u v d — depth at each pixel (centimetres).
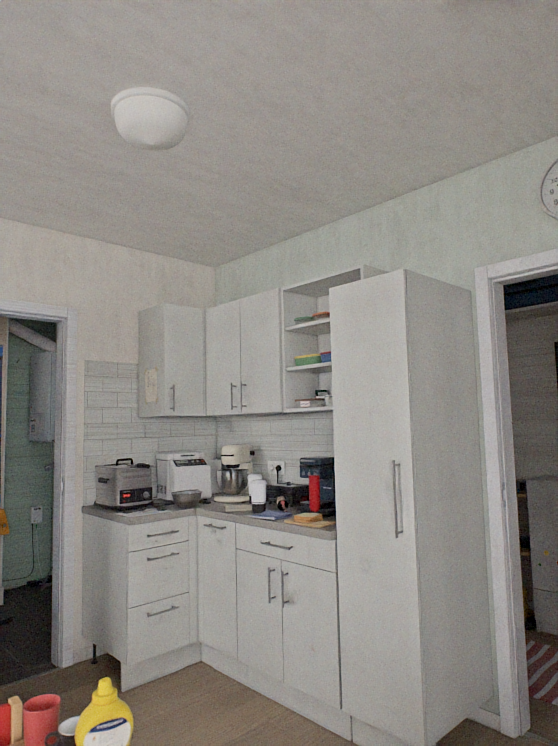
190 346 344.0
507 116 211.2
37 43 165.3
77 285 329.1
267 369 306.0
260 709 254.1
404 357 209.5
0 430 421.1
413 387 209.7
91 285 335.4
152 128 194.5
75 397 320.8
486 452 241.1
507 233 240.4
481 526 239.0
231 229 327.2
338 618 228.4
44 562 480.3
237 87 189.5
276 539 257.7
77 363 324.9
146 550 283.1
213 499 336.5
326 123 213.6
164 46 168.1
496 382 241.4
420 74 184.5
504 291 369.2
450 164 250.0
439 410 222.1
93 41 165.1
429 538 208.5
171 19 156.9
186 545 300.4
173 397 327.2
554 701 253.2
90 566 307.8
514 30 164.3
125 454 341.5
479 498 240.0
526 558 379.9
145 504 306.9
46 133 216.1
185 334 342.1
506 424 242.2
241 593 274.8
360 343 226.0
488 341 243.0
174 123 195.8
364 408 222.7
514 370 393.0
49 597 430.9
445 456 222.3
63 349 322.2
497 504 236.2
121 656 275.7
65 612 305.8
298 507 279.2
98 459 328.7
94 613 301.1
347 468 227.7
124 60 174.1
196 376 345.2
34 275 311.4
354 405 226.7
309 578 240.6
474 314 250.1
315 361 288.8
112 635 284.1
